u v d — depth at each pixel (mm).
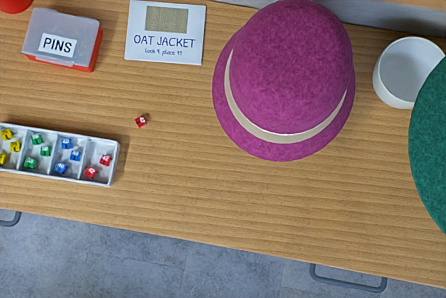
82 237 1847
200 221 946
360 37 1005
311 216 949
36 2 1010
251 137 870
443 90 826
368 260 937
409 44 948
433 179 804
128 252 1840
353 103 984
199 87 986
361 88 988
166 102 981
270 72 760
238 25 1007
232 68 796
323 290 1825
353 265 935
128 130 972
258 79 761
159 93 984
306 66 762
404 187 959
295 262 1839
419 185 804
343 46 774
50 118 974
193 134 971
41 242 1844
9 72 988
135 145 967
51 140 964
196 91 985
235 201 952
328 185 958
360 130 975
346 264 936
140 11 1004
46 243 1843
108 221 944
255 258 1840
